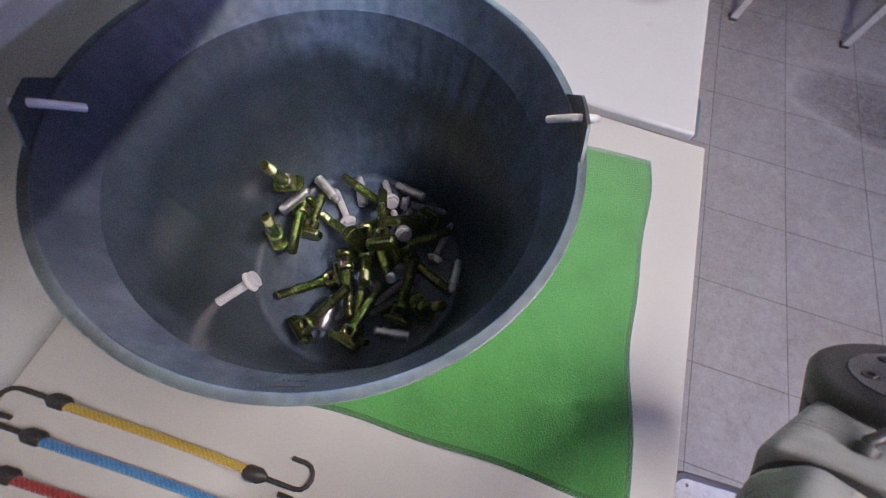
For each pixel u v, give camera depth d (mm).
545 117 302
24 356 415
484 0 317
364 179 516
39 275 213
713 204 1629
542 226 271
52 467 384
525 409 427
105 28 281
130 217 292
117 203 284
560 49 709
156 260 302
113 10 389
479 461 408
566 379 441
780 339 1428
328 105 427
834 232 1613
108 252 256
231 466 383
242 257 437
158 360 205
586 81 684
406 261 461
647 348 463
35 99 242
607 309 474
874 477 216
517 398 431
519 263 269
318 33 366
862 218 1647
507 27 314
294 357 390
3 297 378
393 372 212
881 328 1468
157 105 317
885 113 1876
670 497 406
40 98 250
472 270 437
